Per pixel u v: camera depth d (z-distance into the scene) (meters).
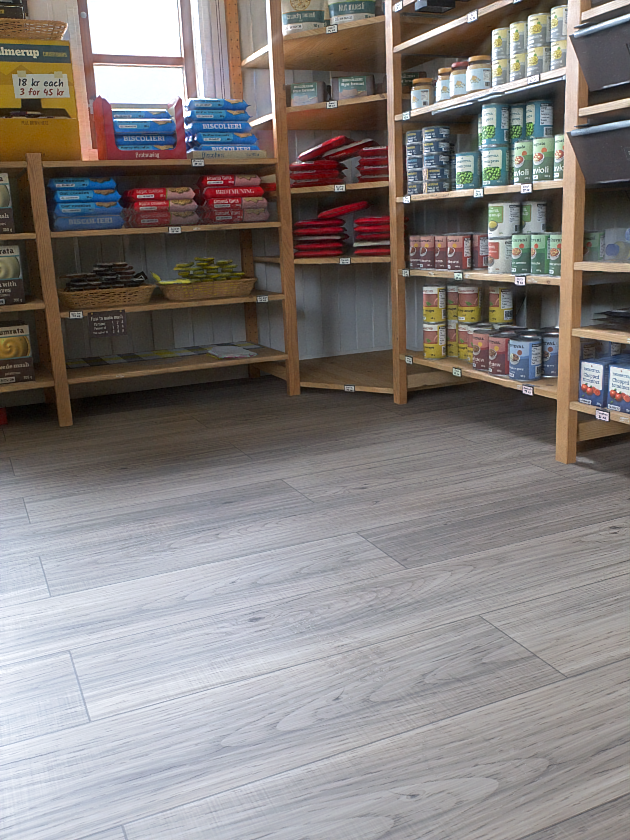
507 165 2.198
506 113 2.162
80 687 1.135
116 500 1.931
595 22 1.787
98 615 1.349
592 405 1.950
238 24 3.111
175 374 3.321
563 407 2.024
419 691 1.087
